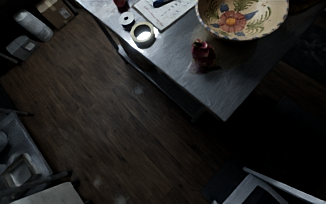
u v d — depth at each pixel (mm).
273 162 1162
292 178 1116
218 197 1149
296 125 1211
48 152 1461
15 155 1241
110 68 1633
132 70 1586
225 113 460
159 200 1205
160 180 1246
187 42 551
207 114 1343
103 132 1437
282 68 1362
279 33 509
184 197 1186
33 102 1653
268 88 1330
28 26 1657
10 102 1607
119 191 1268
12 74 1814
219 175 1190
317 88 1271
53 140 1489
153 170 1276
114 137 1407
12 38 1988
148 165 1293
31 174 1117
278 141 1198
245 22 519
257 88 1344
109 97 1534
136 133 1388
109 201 1257
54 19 1786
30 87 1718
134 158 1327
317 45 1370
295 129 1204
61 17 1822
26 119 1604
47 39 1878
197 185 1196
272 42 503
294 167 1134
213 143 1267
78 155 1408
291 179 1115
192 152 1271
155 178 1256
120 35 606
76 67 1704
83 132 1467
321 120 1199
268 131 1229
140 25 580
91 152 1398
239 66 496
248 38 419
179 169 1249
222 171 1195
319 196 1067
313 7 518
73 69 1702
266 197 848
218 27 527
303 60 1350
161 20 592
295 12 521
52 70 1742
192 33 559
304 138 1177
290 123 1222
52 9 1700
